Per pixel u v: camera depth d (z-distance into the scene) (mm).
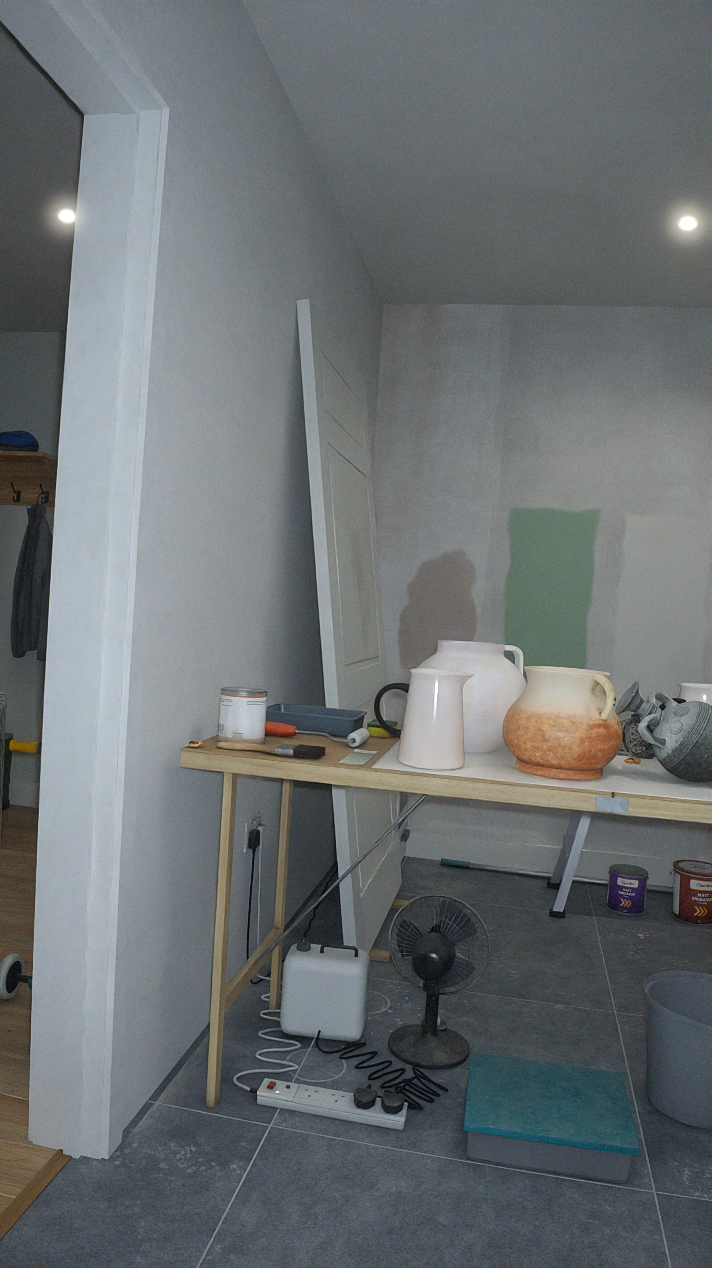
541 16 1865
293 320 2479
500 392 3731
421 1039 2113
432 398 3790
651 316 3601
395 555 3837
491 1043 2184
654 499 3616
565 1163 1698
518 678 1961
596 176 2560
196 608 1916
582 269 3273
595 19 1858
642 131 2293
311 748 1791
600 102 2176
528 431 3712
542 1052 2151
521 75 2090
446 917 2169
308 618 2916
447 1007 2375
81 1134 1617
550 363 3687
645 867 3637
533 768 1747
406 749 1757
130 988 1706
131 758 1612
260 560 2348
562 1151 1738
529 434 3712
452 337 3767
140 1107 1790
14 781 4233
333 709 2248
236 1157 1653
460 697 1764
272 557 2456
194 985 2071
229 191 1908
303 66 2116
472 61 2049
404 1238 1458
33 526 4093
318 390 2519
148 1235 1419
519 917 3139
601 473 3656
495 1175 1648
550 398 3691
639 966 2742
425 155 2517
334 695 2492
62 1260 1343
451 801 3811
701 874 3136
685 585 3599
